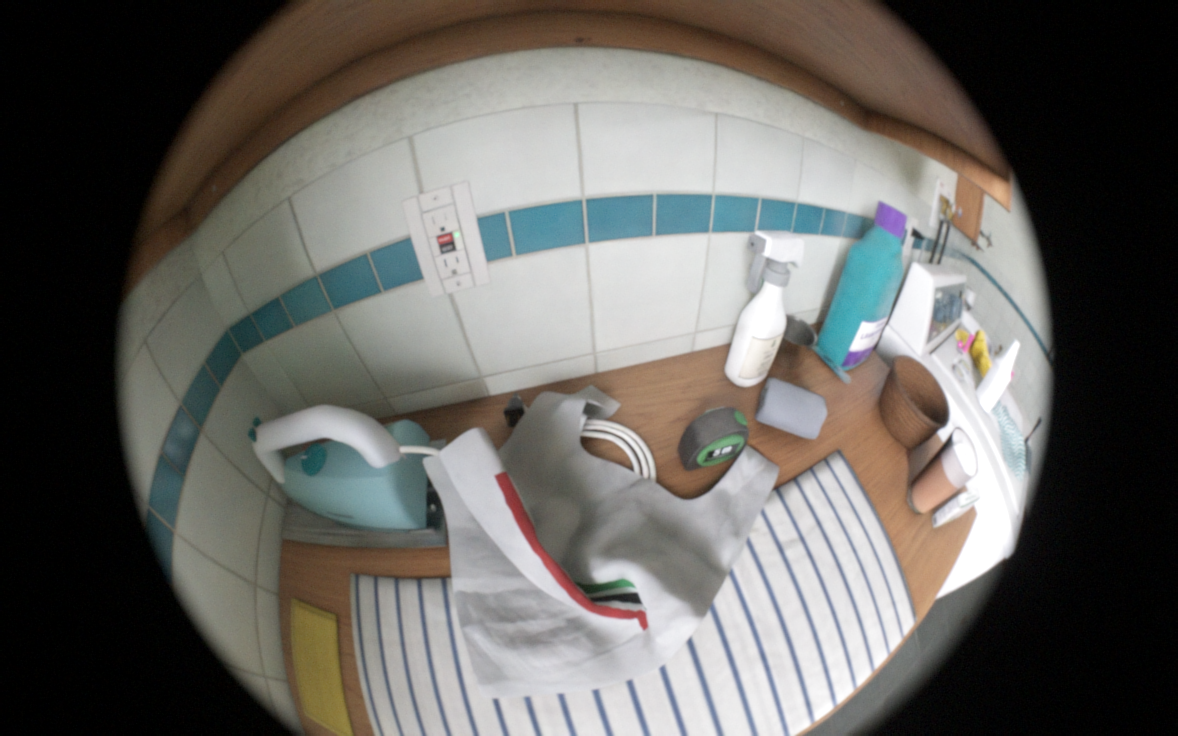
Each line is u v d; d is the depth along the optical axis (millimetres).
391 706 102
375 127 171
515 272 311
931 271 287
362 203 212
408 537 259
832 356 392
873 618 122
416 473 268
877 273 270
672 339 430
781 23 81
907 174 277
